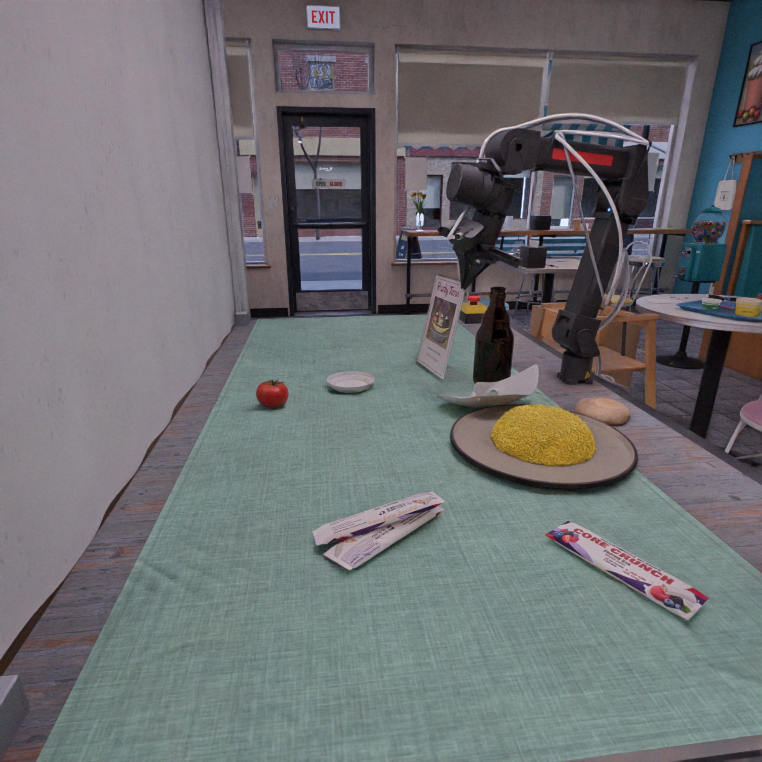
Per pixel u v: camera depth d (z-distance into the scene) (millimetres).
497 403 868
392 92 5066
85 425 568
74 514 523
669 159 5789
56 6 543
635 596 474
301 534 565
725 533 566
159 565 517
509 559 524
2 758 338
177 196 978
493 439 757
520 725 357
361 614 454
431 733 352
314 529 573
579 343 981
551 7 4995
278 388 894
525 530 570
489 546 544
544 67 5286
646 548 540
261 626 442
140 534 567
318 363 1172
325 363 1172
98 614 456
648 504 619
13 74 460
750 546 544
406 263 5648
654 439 791
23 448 443
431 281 5781
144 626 442
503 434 738
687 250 3684
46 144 508
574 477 662
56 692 383
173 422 858
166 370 878
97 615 455
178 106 1031
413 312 5875
